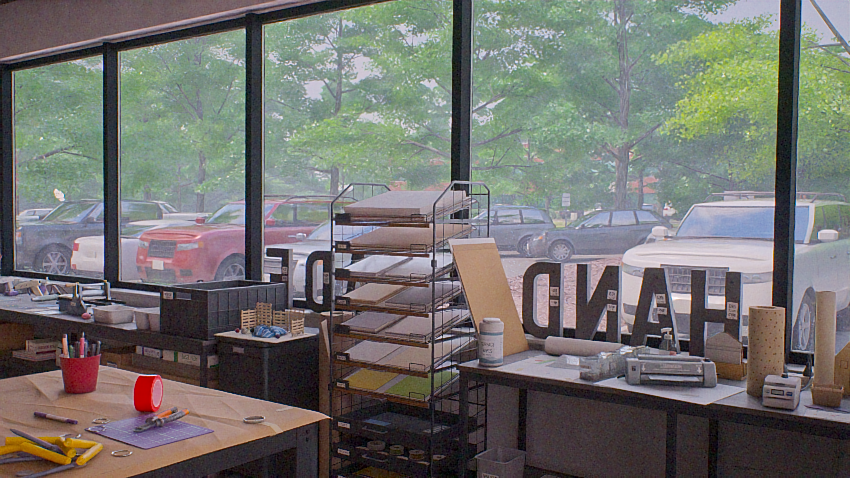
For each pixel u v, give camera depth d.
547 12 29.313
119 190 6.207
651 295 3.593
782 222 3.283
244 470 4.250
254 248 5.212
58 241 17.516
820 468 3.172
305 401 4.382
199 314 4.365
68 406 2.487
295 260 12.822
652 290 3.590
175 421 2.316
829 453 3.152
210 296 4.332
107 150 6.118
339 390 3.948
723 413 2.815
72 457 1.928
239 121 37.441
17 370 6.905
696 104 24.169
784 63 3.263
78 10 6.204
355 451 3.883
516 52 32.347
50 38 6.453
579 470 3.791
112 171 6.156
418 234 3.891
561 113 27.869
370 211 3.827
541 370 3.361
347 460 4.239
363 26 36.710
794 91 3.264
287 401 4.271
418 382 3.840
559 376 3.242
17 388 2.726
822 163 28.396
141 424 2.280
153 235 14.848
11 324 6.024
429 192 4.003
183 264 14.060
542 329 3.923
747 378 2.968
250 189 5.177
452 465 3.782
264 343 4.124
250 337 4.210
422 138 37.360
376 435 3.802
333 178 39.192
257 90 5.189
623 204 30.261
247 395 4.210
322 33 37.731
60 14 6.356
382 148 32.315
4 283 6.617
